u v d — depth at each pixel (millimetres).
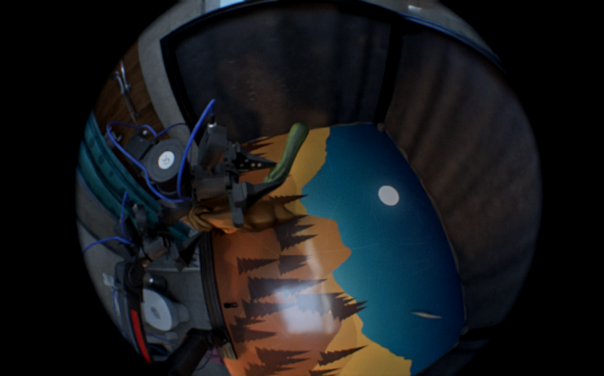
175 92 429
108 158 327
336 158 775
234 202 236
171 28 262
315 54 539
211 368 684
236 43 401
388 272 514
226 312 438
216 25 282
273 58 510
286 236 593
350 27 423
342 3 285
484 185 337
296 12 336
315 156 781
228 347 345
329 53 533
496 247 268
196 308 1079
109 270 428
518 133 112
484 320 180
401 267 519
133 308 96
